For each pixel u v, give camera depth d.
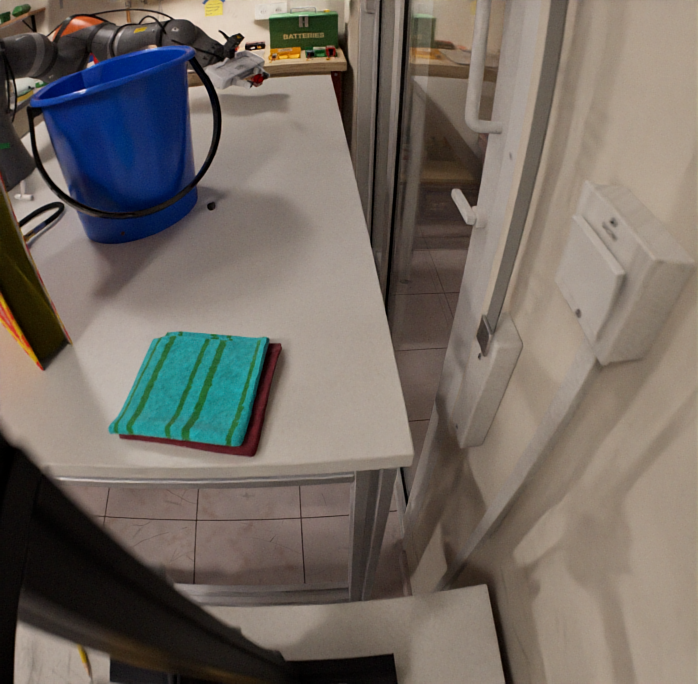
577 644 0.292
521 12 0.331
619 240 0.211
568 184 0.310
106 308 0.563
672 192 0.198
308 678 0.359
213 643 0.129
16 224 0.381
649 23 0.171
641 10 0.173
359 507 0.534
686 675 0.158
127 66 0.640
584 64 0.250
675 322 0.210
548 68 0.252
